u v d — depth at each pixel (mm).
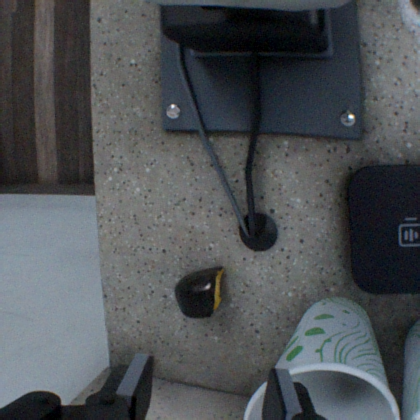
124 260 327
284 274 280
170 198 295
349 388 253
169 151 284
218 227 288
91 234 852
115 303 343
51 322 492
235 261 291
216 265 298
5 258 725
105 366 403
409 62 200
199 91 256
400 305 253
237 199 277
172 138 280
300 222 265
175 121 269
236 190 275
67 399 352
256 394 191
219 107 255
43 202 1207
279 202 266
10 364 403
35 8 1234
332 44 212
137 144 291
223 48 219
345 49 210
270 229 270
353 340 202
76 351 430
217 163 263
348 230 253
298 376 266
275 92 238
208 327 317
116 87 283
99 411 114
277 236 274
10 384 370
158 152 287
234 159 268
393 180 217
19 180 1493
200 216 291
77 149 1355
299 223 265
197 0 87
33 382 375
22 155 1452
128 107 285
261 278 288
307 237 266
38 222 971
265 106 243
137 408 131
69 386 371
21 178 1486
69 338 456
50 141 1386
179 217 297
